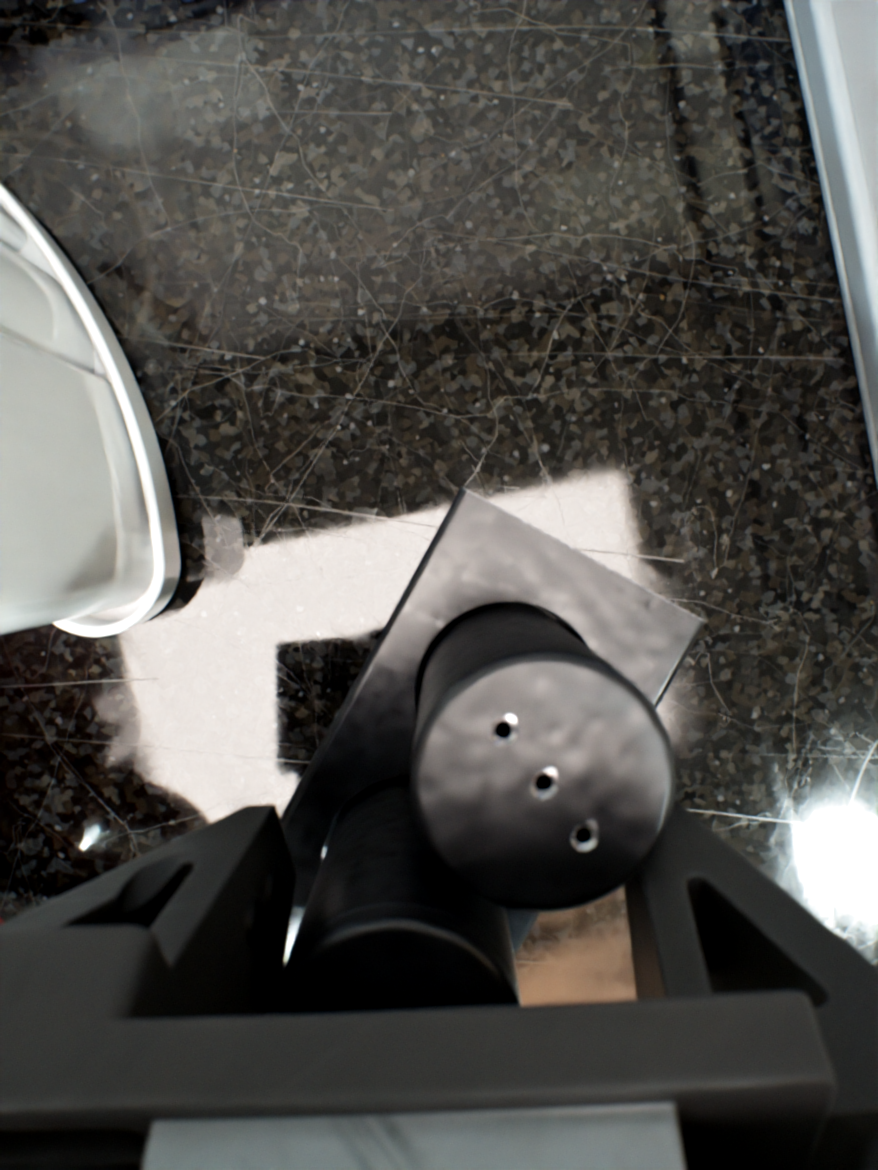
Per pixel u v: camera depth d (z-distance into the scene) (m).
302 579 0.200
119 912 0.103
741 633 0.201
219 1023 0.073
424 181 0.195
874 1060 0.090
